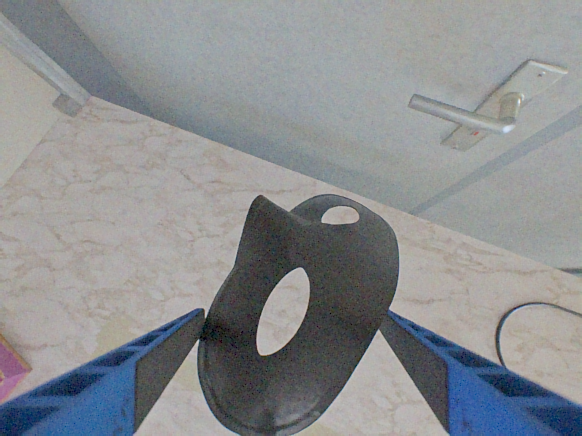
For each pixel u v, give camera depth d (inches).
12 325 14.89
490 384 2.64
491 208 22.21
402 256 15.89
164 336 3.60
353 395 13.65
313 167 25.99
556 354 14.15
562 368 13.94
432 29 10.23
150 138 18.70
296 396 4.10
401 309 14.94
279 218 5.10
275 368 4.20
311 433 13.15
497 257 15.81
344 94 15.24
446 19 9.73
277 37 13.38
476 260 15.77
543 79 10.12
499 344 14.14
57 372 14.12
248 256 5.40
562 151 14.26
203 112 24.22
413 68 12.06
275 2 11.69
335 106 16.49
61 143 18.64
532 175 16.79
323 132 19.67
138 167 17.98
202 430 13.24
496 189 19.56
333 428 13.21
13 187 17.60
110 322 14.87
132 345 3.36
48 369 14.17
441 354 3.06
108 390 2.48
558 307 14.69
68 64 28.25
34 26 23.65
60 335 14.70
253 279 5.02
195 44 16.21
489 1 8.76
